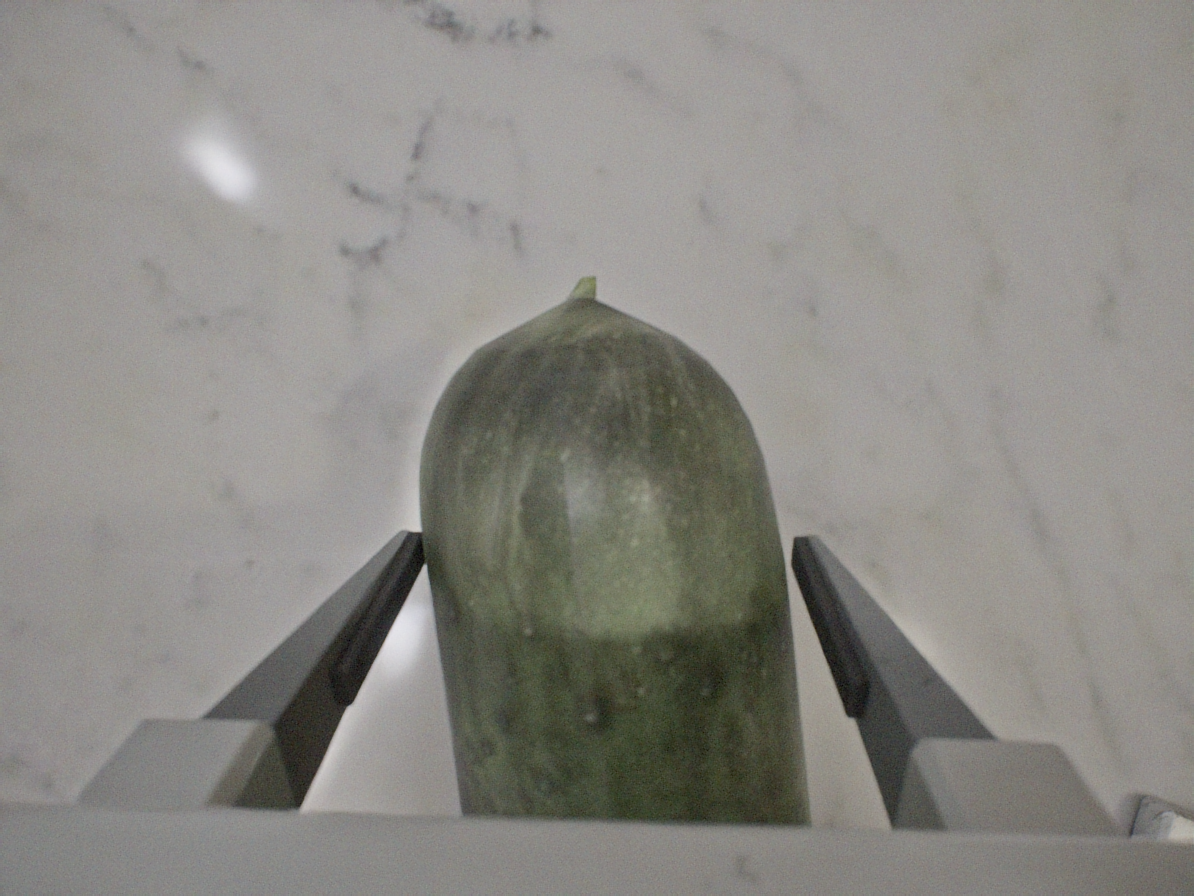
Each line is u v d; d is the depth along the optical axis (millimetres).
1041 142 201
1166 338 197
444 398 95
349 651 82
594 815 83
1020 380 194
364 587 92
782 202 196
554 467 79
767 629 89
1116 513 191
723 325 192
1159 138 203
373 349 187
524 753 85
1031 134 201
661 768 82
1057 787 57
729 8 201
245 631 179
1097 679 187
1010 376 194
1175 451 194
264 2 196
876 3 203
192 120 192
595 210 194
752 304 193
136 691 176
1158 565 190
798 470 189
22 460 181
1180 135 203
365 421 185
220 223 189
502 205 193
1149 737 186
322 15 196
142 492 181
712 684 84
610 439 79
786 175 197
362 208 191
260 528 182
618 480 78
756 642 88
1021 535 190
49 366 183
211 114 192
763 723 88
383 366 187
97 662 177
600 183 195
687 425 82
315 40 195
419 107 195
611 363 83
